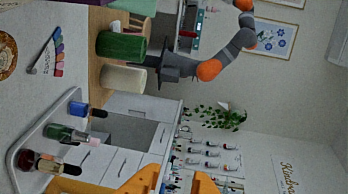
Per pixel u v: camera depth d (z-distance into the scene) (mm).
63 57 476
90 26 600
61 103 474
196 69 2193
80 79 580
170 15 2984
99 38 648
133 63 2229
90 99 686
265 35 2966
